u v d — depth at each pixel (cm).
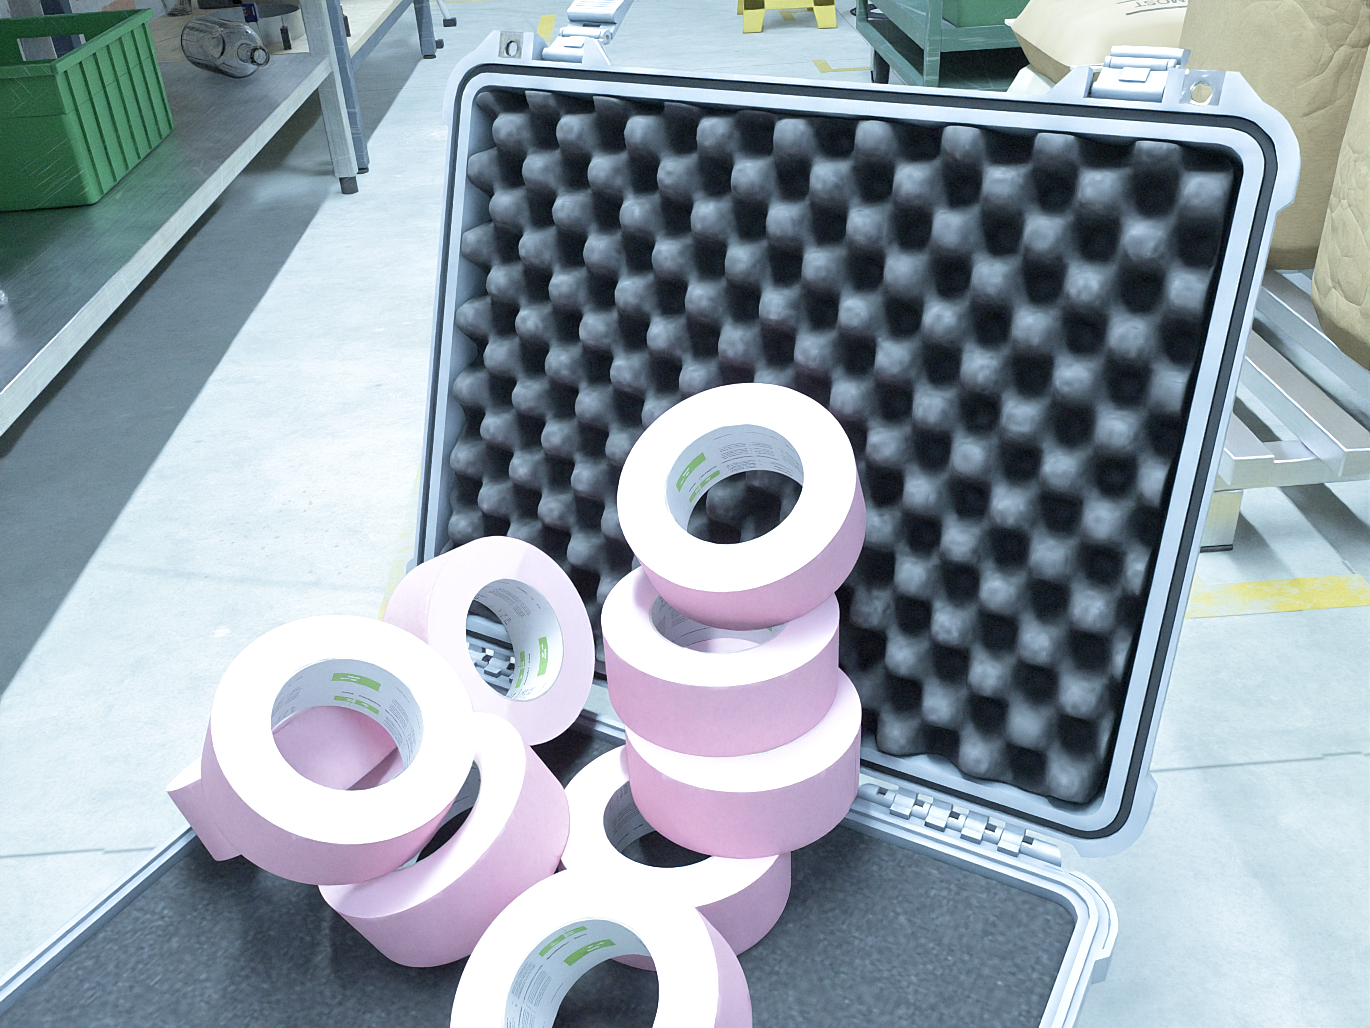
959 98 66.6
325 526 136.0
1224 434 62.4
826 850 72.0
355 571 128.0
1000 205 66.0
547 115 80.1
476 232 82.7
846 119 71.4
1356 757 97.6
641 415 81.6
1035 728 68.9
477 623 87.4
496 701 73.6
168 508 141.2
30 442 157.5
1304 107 139.0
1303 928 84.0
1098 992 80.6
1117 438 64.4
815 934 66.9
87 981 66.7
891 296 70.5
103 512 141.2
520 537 84.0
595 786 70.6
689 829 65.3
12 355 113.4
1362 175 121.7
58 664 116.9
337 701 67.9
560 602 79.7
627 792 71.2
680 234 77.5
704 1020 53.0
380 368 171.7
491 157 82.0
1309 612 113.9
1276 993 79.8
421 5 349.8
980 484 70.2
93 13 176.7
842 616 75.6
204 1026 63.9
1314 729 100.6
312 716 67.5
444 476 87.5
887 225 70.0
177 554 132.6
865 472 72.9
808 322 74.0
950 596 72.2
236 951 67.9
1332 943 82.9
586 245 78.2
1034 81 194.0
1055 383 65.7
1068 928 66.4
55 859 95.4
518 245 84.4
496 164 82.2
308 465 148.4
